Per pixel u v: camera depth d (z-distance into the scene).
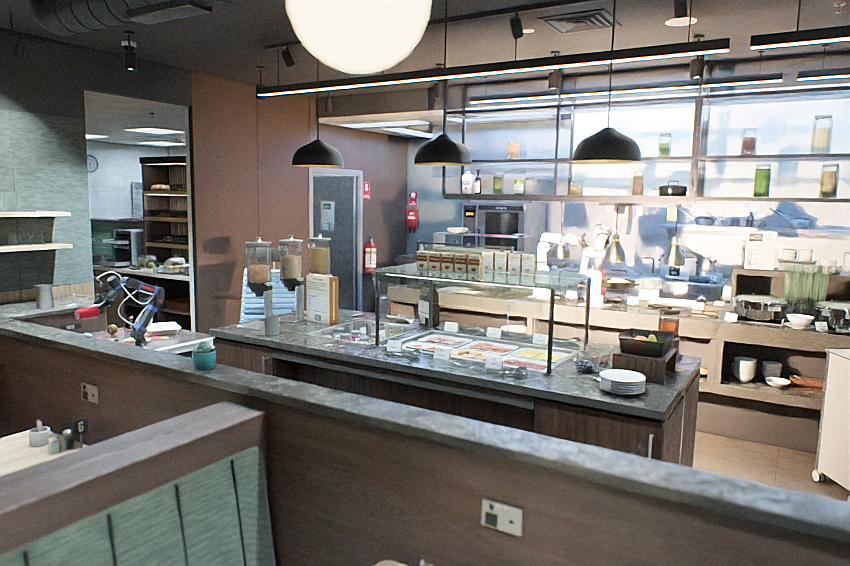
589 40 4.788
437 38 4.809
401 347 3.550
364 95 7.411
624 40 4.769
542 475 1.588
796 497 1.364
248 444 2.000
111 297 4.014
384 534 1.877
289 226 7.567
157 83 5.906
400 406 1.914
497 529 1.673
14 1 4.062
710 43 3.471
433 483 1.766
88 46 5.277
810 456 4.485
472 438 1.668
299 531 2.064
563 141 7.130
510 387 2.964
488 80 6.467
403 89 7.092
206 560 1.826
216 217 6.623
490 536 1.686
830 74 4.792
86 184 5.407
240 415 2.012
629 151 3.013
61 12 3.586
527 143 7.355
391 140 9.236
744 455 4.482
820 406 4.306
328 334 3.956
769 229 6.942
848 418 3.773
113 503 1.613
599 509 1.519
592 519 1.531
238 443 1.963
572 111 6.049
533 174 7.356
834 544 1.268
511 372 3.070
